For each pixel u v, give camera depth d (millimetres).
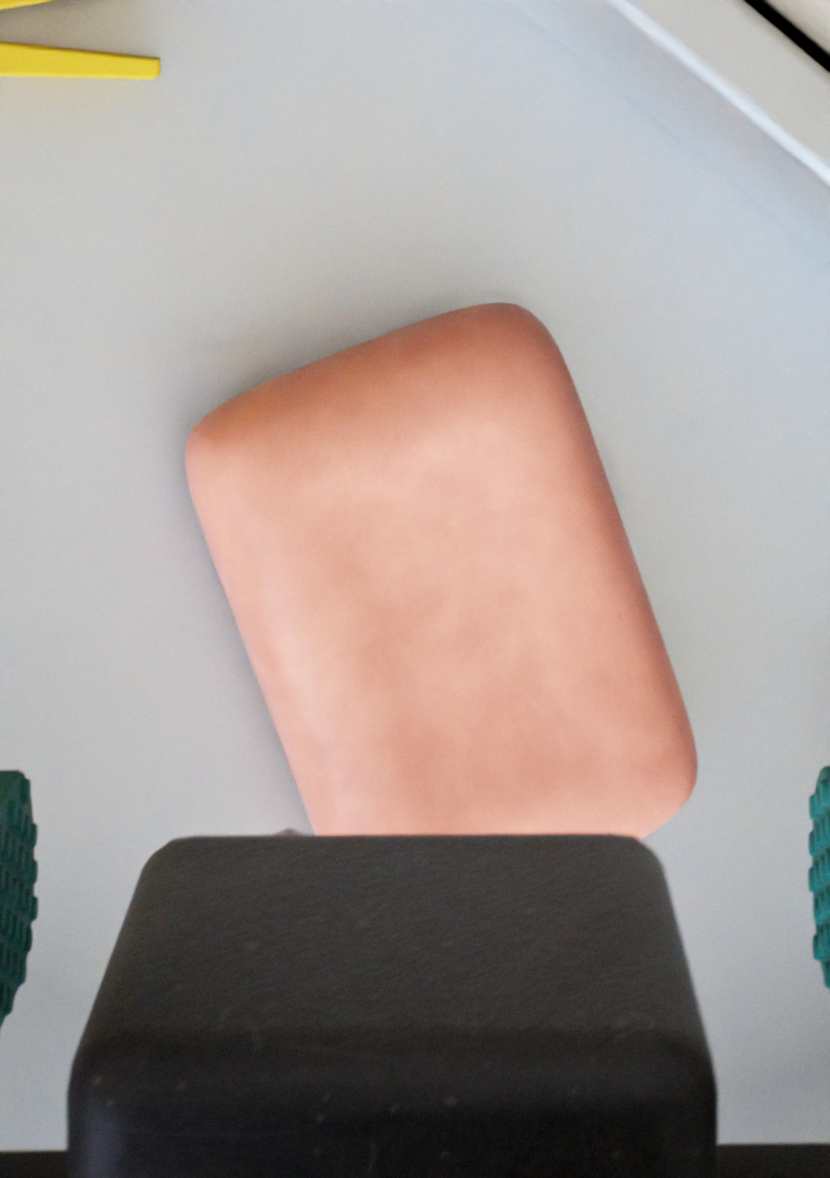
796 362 447
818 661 452
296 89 420
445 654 407
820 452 450
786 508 449
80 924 421
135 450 417
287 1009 131
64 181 411
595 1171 126
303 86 420
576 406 413
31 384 412
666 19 384
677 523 443
